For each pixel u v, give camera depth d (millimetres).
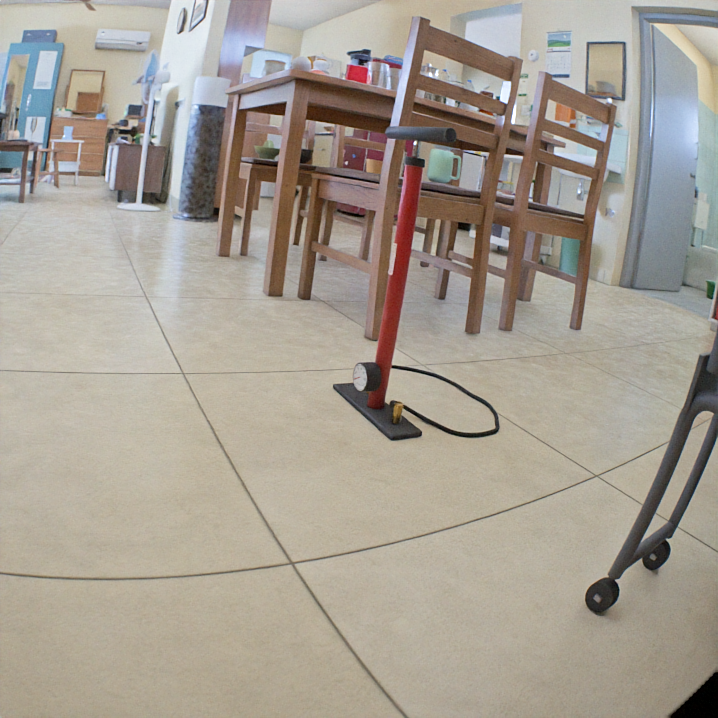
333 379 1208
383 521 702
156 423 885
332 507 724
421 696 384
